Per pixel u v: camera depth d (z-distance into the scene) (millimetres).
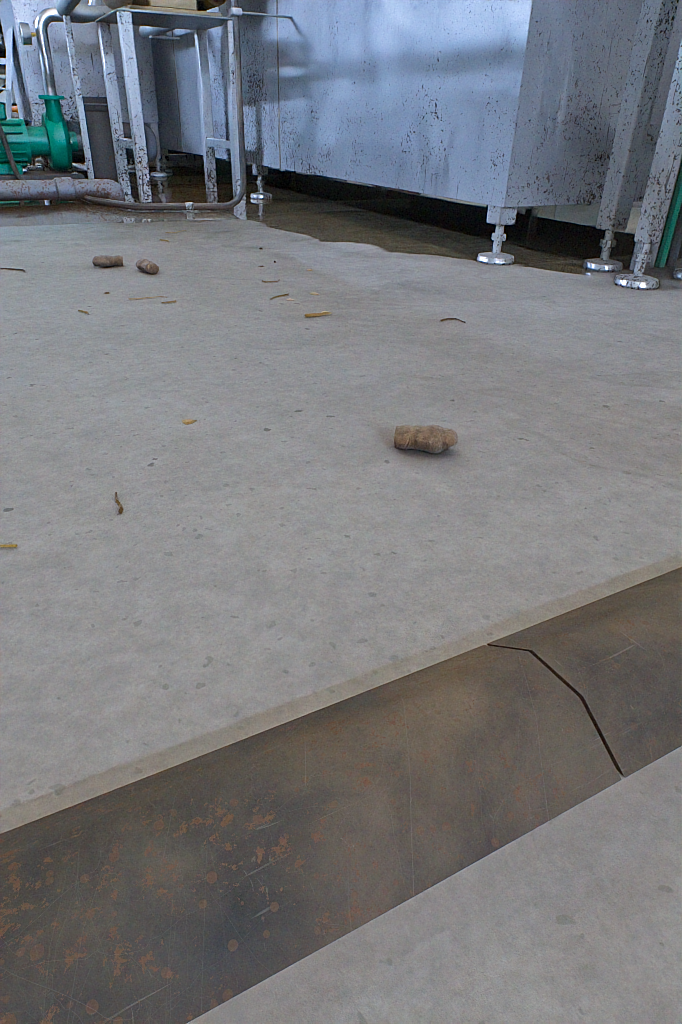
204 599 362
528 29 1029
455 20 1162
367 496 464
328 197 2191
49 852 216
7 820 247
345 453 522
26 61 2411
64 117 2397
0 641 330
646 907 224
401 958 209
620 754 273
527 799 252
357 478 487
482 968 207
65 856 215
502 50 1084
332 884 220
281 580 378
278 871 217
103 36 1933
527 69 1060
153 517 434
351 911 218
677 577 373
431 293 1009
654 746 279
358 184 2646
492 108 1133
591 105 1149
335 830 228
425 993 200
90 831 223
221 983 199
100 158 2499
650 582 378
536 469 505
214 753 272
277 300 950
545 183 1181
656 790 264
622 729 278
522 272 1166
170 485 472
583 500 465
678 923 219
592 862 237
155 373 674
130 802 240
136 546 405
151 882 208
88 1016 187
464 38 1153
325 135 1645
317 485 476
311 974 204
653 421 592
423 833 236
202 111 2153
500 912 222
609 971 207
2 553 395
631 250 1399
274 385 651
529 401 628
